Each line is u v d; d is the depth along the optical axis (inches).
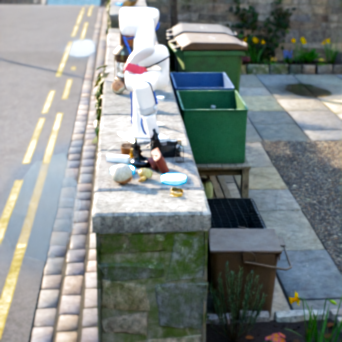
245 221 175.22
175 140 137.30
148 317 117.22
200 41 242.04
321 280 179.80
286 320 153.84
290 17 429.08
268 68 414.25
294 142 290.45
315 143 289.74
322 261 189.77
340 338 148.17
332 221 215.40
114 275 114.46
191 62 243.04
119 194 119.41
